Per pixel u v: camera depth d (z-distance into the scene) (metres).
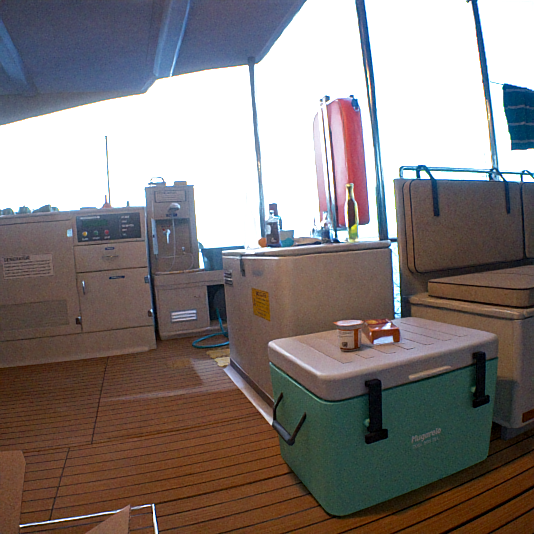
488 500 0.817
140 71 2.880
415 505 0.846
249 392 1.685
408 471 0.879
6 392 1.804
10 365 2.290
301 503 0.907
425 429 0.885
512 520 0.735
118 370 2.145
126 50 2.525
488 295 1.156
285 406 1.030
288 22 2.342
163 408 1.577
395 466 0.864
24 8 1.868
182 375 2.005
